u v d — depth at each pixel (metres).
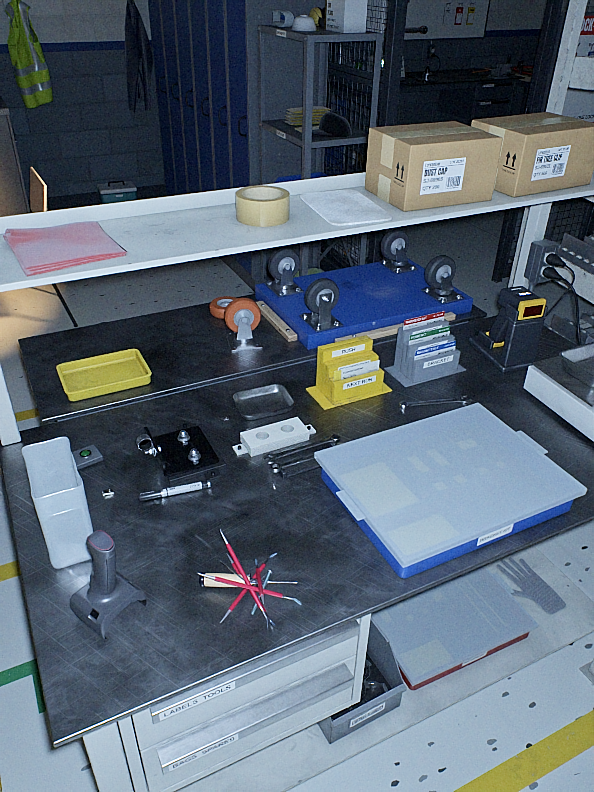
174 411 1.519
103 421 1.481
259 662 1.028
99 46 4.979
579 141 1.425
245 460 1.376
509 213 4.092
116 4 4.890
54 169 5.278
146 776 1.093
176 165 4.975
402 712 1.648
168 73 4.626
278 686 1.135
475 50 6.454
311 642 1.060
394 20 3.123
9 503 1.256
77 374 1.635
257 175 3.759
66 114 5.115
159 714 0.959
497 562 2.066
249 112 3.552
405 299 1.943
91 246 1.117
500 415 1.530
